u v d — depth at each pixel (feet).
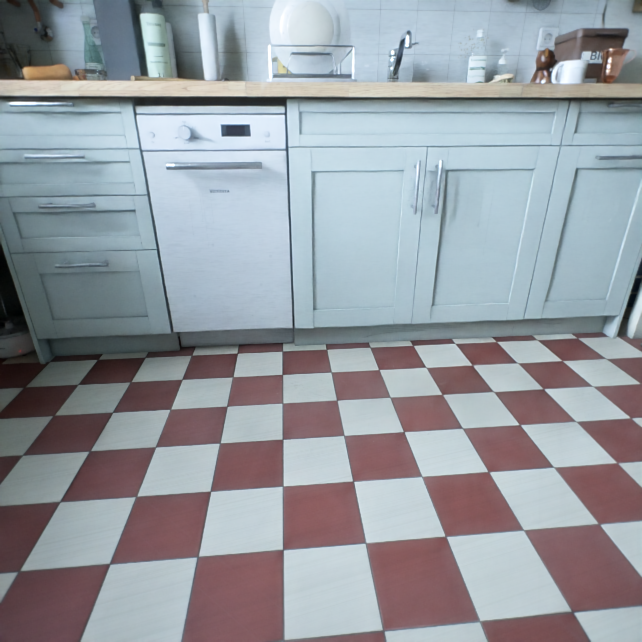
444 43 5.769
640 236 5.178
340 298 5.196
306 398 4.519
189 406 4.396
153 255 4.750
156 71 5.007
